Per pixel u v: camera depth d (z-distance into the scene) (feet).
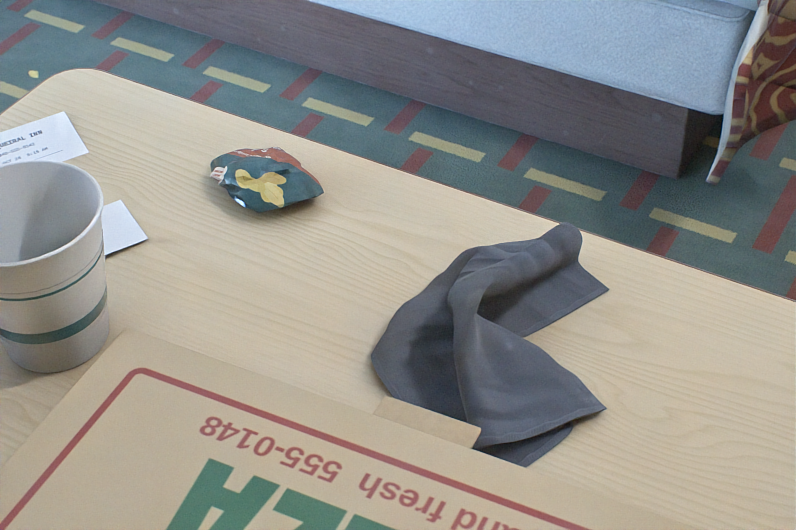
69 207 2.285
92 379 2.071
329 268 2.463
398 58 6.778
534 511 1.851
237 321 2.366
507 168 6.448
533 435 2.110
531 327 2.323
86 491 1.906
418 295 2.366
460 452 1.935
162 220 2.584
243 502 1.881
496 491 1.880
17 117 2.862
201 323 2.365
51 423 2.005
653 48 5.714
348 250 2.499
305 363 2.283
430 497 1.876
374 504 1.870
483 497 1.873
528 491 1.878
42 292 2.119
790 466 2.079
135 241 2.527
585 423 2.159
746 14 5.478
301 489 1.895
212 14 7.300
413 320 2.299
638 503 2.036
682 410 2.173
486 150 6.562
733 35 5.494
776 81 5.465
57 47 7.409
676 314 2.340
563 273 2.415
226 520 1.859
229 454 1.948
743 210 6.151
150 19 7.596
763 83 5.464
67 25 7.579
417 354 2.269
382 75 6.912
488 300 2.299
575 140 6.502
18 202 2.280
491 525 1.836
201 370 2.077
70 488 1.911
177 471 1.927
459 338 2.138
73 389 2.056
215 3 7.233
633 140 6.314
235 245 2.521
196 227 2.565
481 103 6.673
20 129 2.805
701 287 2.389
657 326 2.320
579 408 2.155
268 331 2.344
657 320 2.331
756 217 6.110
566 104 6.390
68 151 2.761
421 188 2.630
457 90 6.703
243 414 2.005
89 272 2.170
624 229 6.080
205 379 2.062
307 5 6.880
